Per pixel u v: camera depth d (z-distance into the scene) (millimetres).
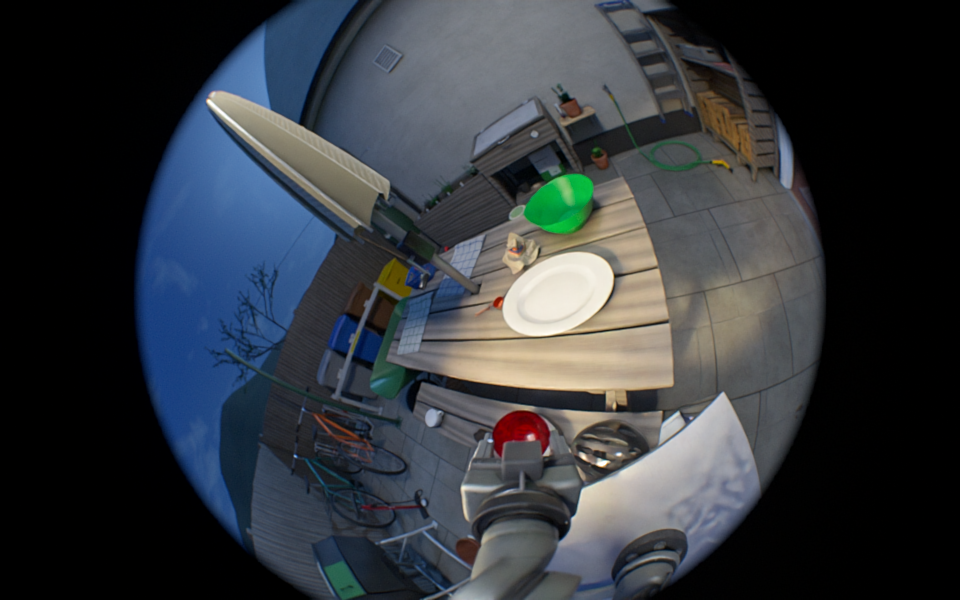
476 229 2673
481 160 1692
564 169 1748
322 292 2651
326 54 728
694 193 894
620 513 205
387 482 1573
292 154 334
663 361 310
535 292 641
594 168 1795
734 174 580
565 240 664
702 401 294
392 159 2342
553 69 1087
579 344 472
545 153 1640
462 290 932
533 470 120
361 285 2637
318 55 720
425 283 691
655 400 710
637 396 789
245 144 230
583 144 1692
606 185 636
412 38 899
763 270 389
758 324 375
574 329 501
